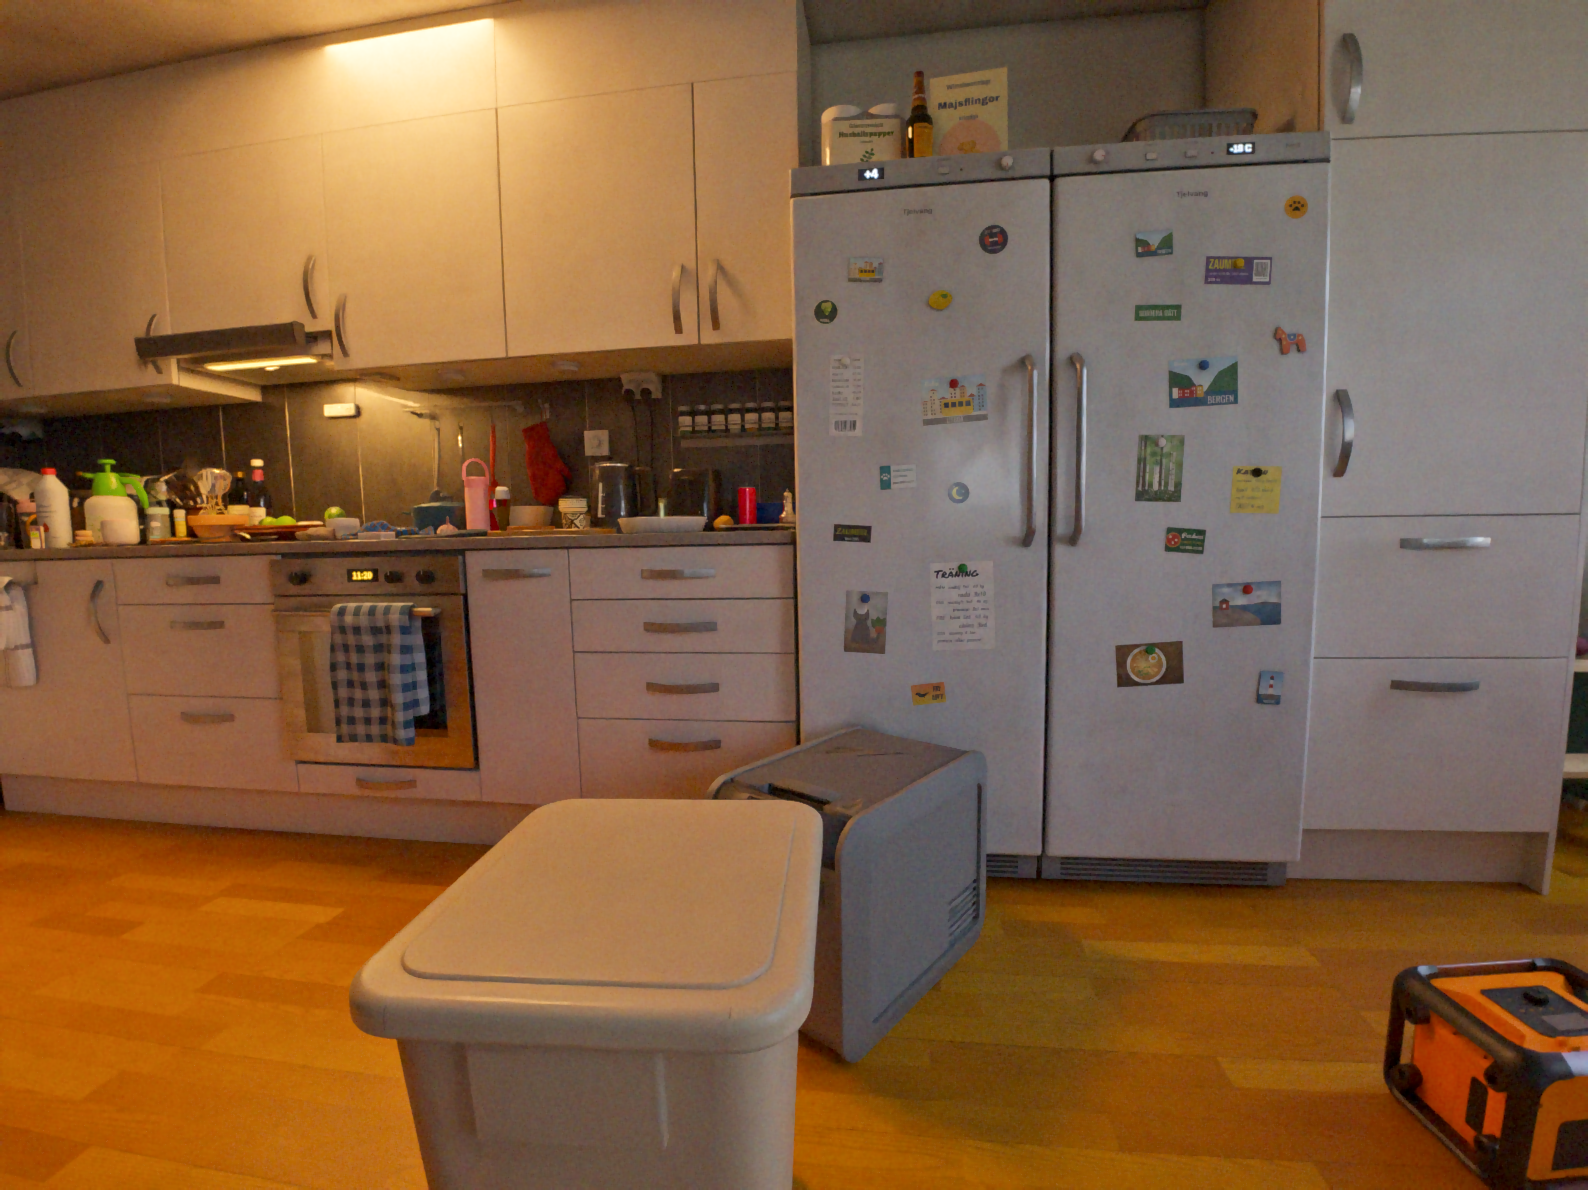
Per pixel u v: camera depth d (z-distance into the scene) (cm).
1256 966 134.3
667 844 79.5
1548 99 137.9
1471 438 146.9
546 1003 52.7
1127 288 149.3
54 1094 104.1
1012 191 150.4
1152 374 150.3
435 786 190.2
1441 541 147.1
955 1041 117.1
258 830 207.4
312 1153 95.3
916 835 122.4
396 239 203.0
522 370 218.5
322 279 207.6
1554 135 138.5
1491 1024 90.2
